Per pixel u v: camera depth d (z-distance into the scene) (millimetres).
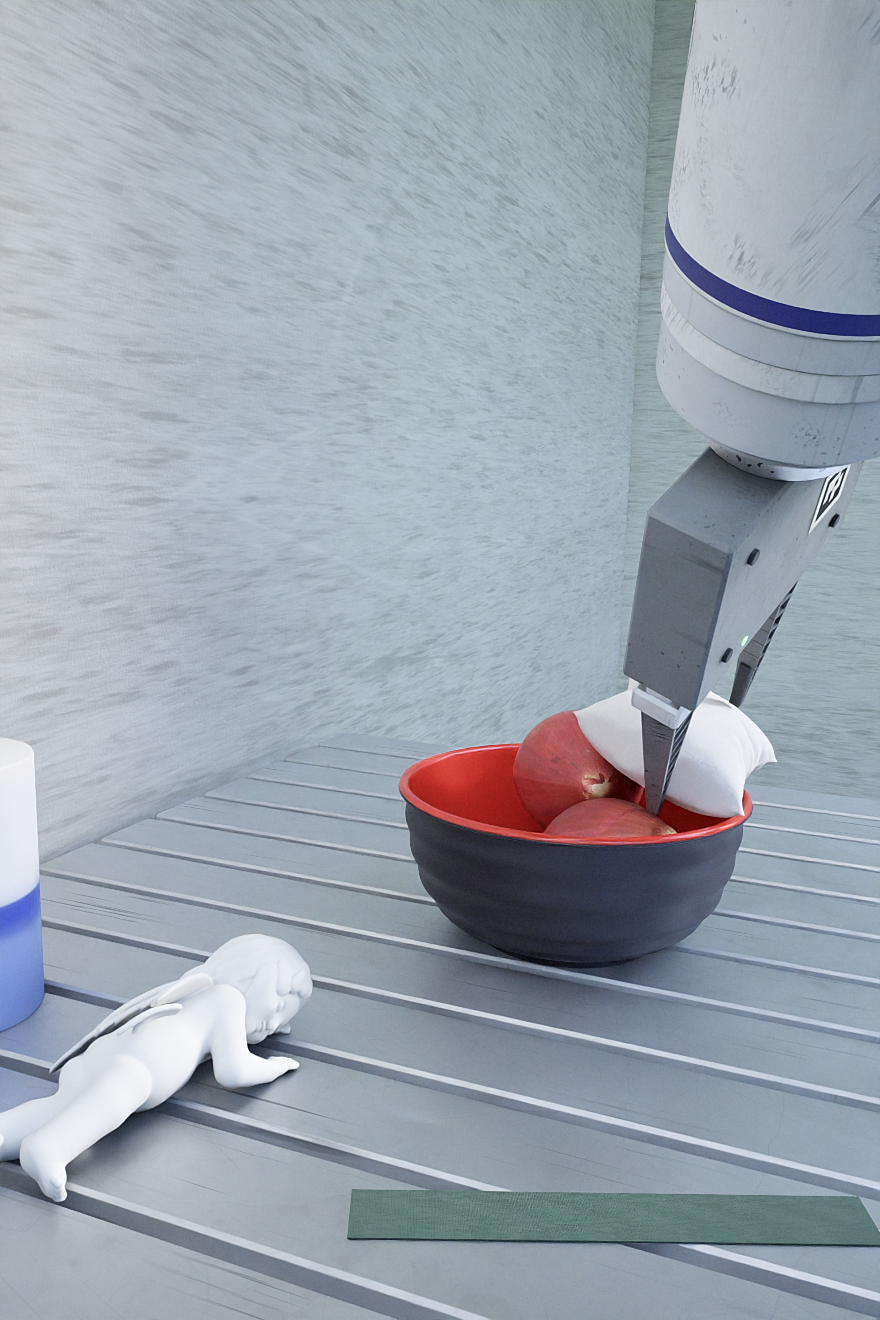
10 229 667
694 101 305
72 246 716
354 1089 439
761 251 306
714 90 293
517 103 1412
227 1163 390
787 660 2054
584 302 1753
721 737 541
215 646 904
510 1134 412
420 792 614
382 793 838
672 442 2079
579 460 1806
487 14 1298
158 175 787
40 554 714
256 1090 436
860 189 283
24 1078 439
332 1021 492
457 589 1373
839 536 1990
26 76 668
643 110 1976
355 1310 324
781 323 318
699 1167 396
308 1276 343
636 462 2109
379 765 917
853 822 802
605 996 523
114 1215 369
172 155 799
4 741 500
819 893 667
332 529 1067
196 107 819
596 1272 342
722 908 634
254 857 694
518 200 1446
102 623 775
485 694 1498
